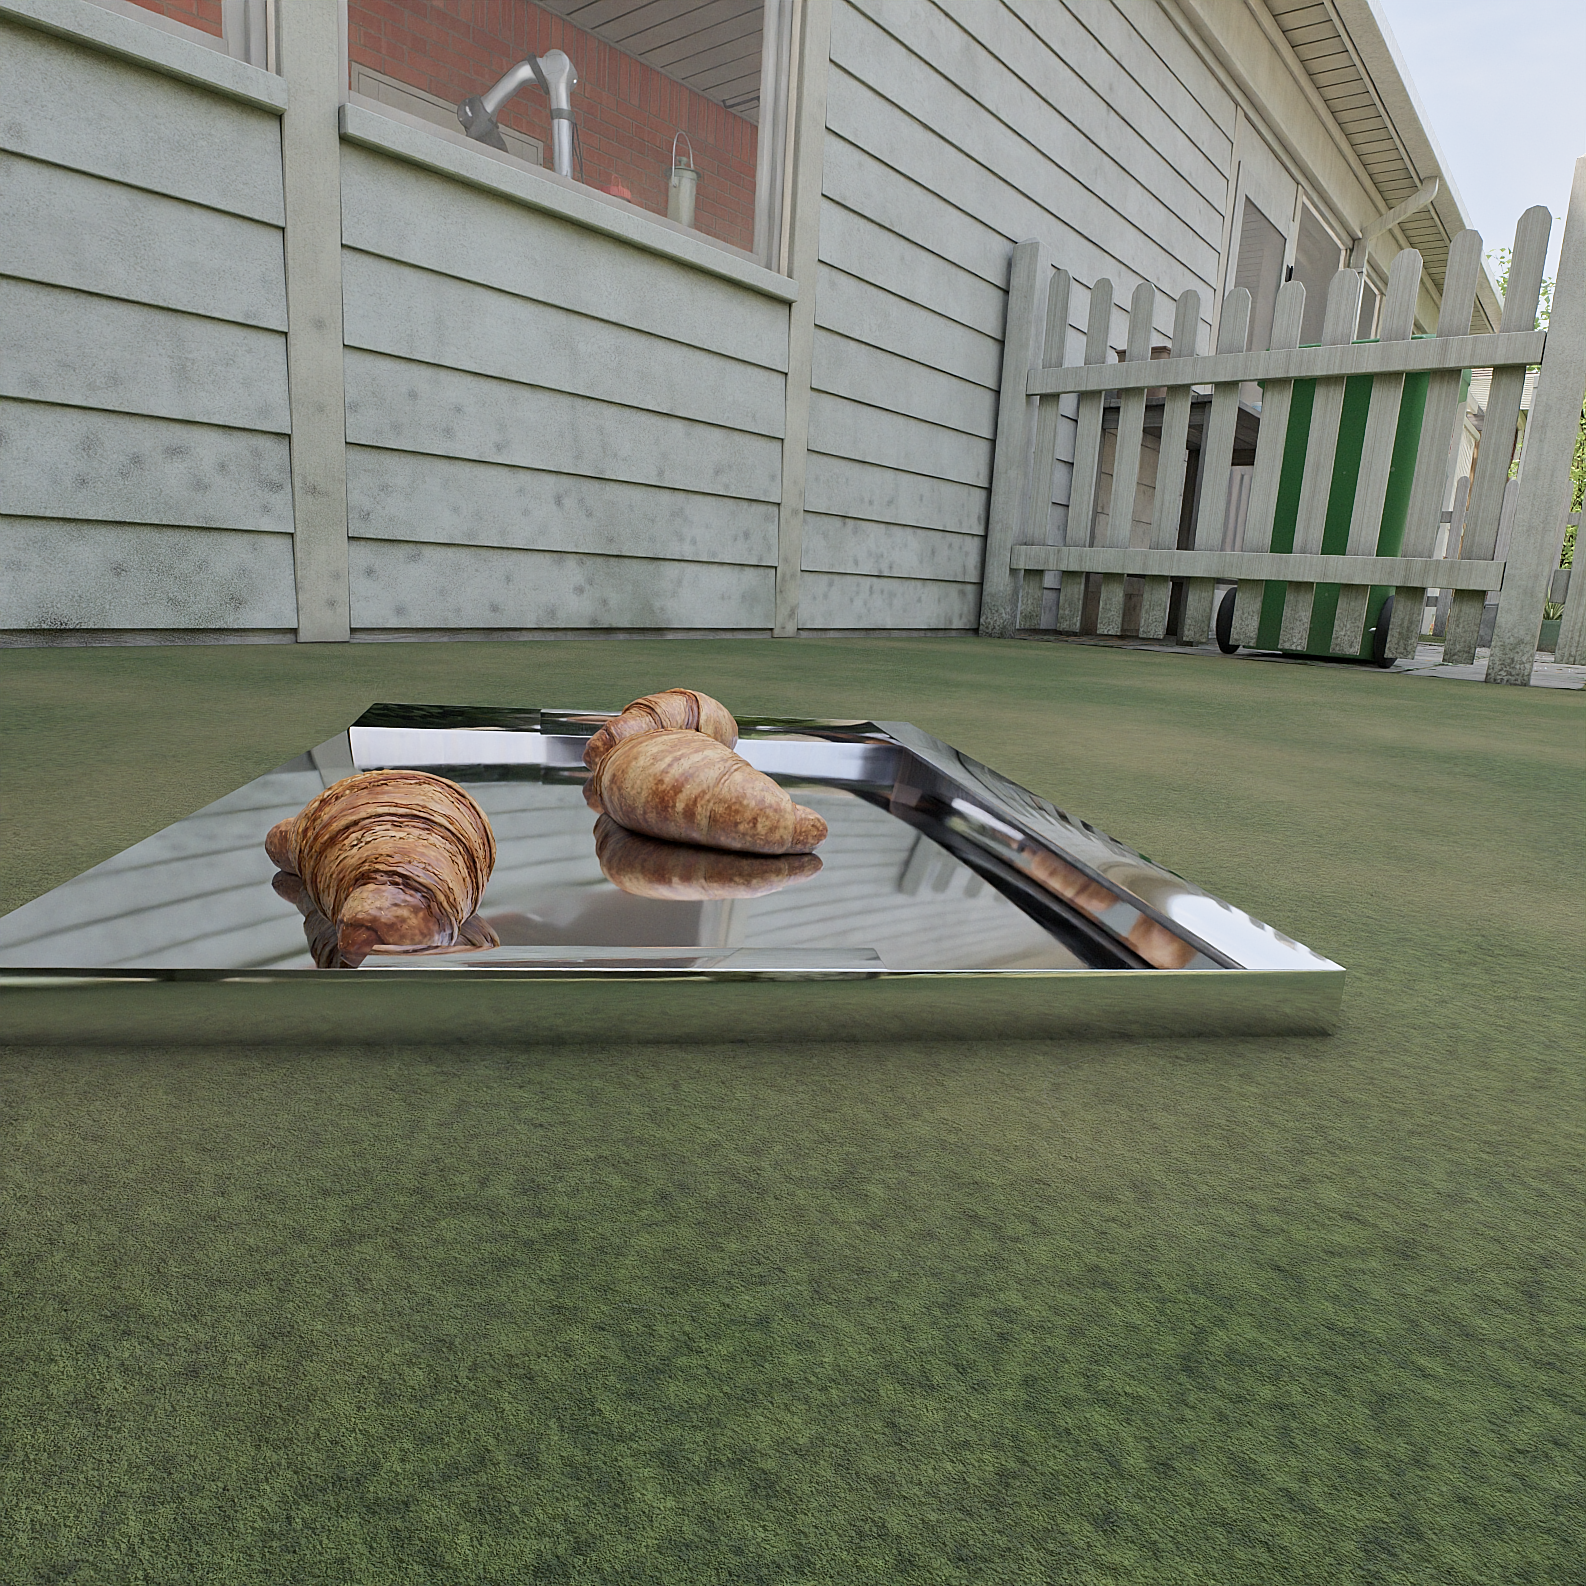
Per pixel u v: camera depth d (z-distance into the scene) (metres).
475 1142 0.259
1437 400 2.506
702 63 2.158
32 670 1.142
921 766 0.842
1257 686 1.921
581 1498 0.160
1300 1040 0.349
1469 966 0.432
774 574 2.565
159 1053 0.294
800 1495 0.163
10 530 1.360
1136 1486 0.168
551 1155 0.255
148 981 0.294
